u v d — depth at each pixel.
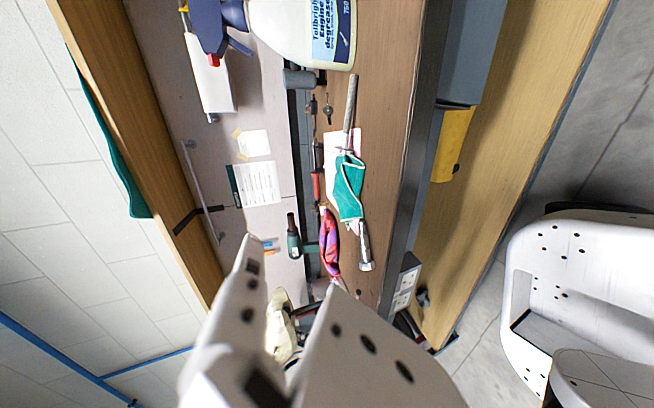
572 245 0.318
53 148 0.489
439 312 0.877
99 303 0.717
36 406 0.782
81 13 0.329
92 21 0.351
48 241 0.567
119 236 0.653
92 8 0.352
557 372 0.205
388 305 0.323
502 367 0.744
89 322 0.730
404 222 0.238
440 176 0.681
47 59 0.421
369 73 0.240
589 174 0.453
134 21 0.441
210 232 0.764
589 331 0.377
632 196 0.387
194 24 0.195
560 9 0.361
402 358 0.064
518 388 0.683
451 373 1.051
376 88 0.228
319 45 0.244
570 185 0.493
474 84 0.212
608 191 0.423
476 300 0.849
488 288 0.784
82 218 0.583
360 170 0.296
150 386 1.023
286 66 0.658
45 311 0.644
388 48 0.191
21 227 0.524
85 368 0.808
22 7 0.375
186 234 0.628
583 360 0.210
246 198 0.769
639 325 0.309
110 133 0.392
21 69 0.410
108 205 0.601
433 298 0.912
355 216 0.354
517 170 0.493
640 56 0.352
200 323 0.979
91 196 0.571
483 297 0.812
